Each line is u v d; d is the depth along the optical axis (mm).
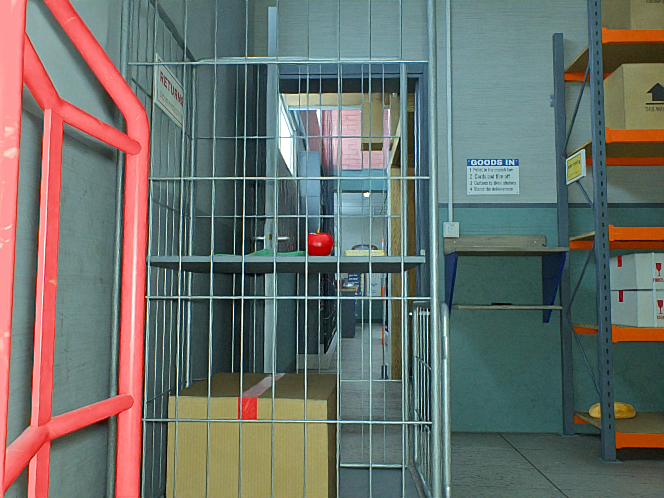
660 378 3309
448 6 3511
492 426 3324
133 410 682
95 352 1361
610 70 3367
